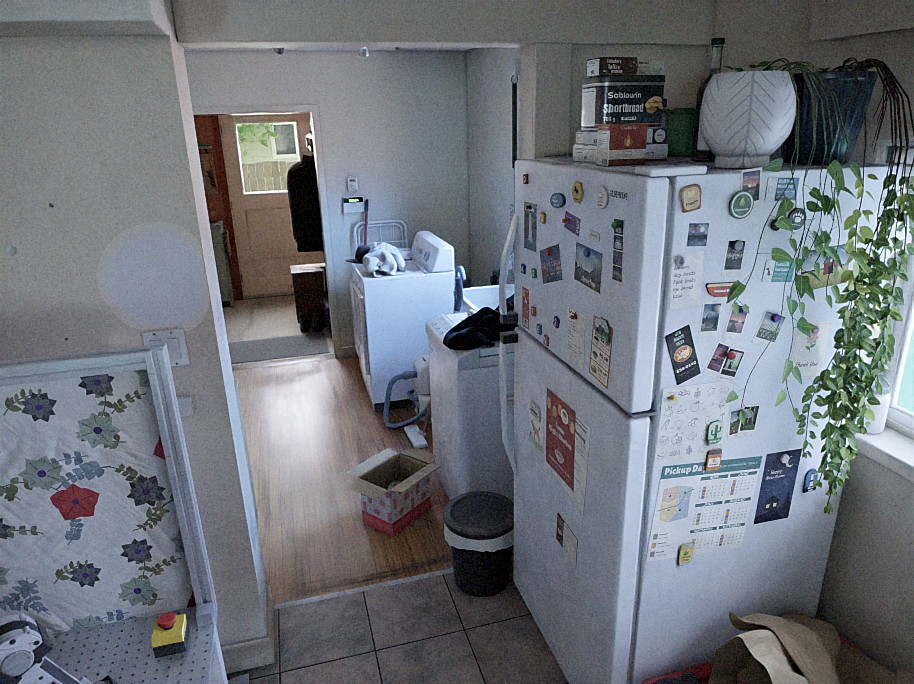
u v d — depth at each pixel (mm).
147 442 1424
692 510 1618
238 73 4422
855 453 1623
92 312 1764
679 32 2128
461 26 1931
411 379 4224
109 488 1432
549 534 2056
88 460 1399
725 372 1504
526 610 2510
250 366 5138
